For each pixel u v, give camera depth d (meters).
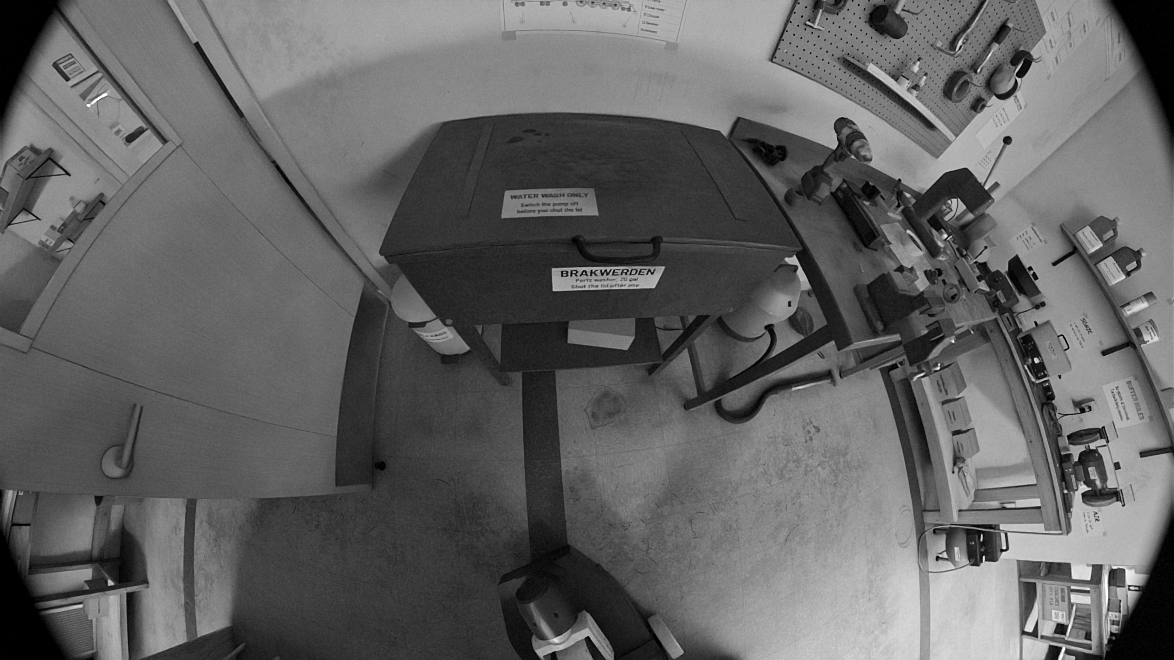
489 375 1.219
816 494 1.026
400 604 0.710
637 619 0.673
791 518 0.977
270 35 0.232
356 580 0.718
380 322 1.221
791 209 0.543
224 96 0.267
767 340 1.408
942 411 0.972
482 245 0.381
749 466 1.099
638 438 1.143
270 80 0.317
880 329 0.391
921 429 1.177
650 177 0.471
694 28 0.423
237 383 0.412
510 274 0.460
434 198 0.412
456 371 1.213
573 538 0.939
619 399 1.216
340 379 0.872
